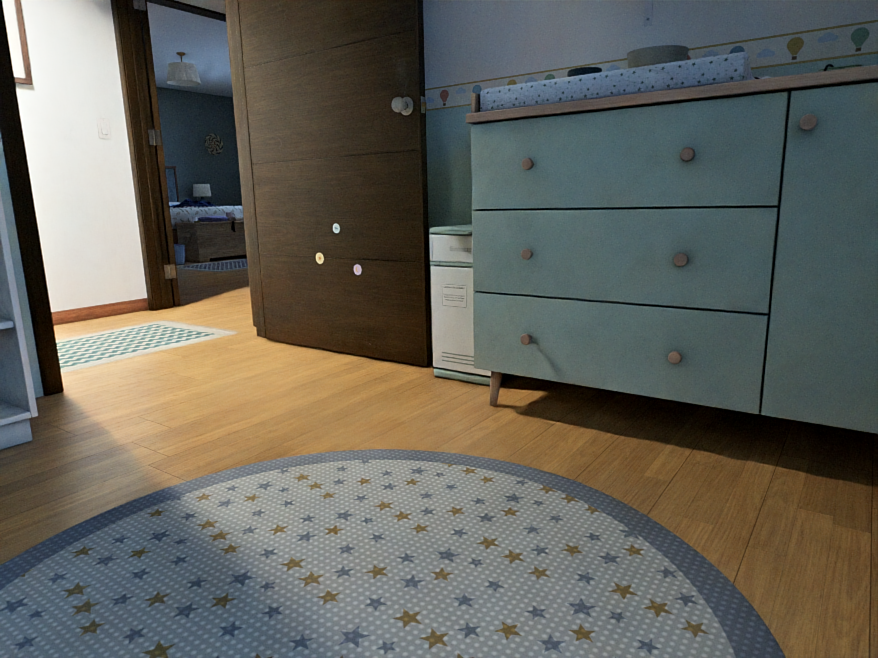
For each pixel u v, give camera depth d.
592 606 0.995
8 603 1.038
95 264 3.671
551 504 1.327
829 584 1.040
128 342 3.016
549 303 1.731
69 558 1.168
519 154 1.701
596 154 1.576
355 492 1.404
